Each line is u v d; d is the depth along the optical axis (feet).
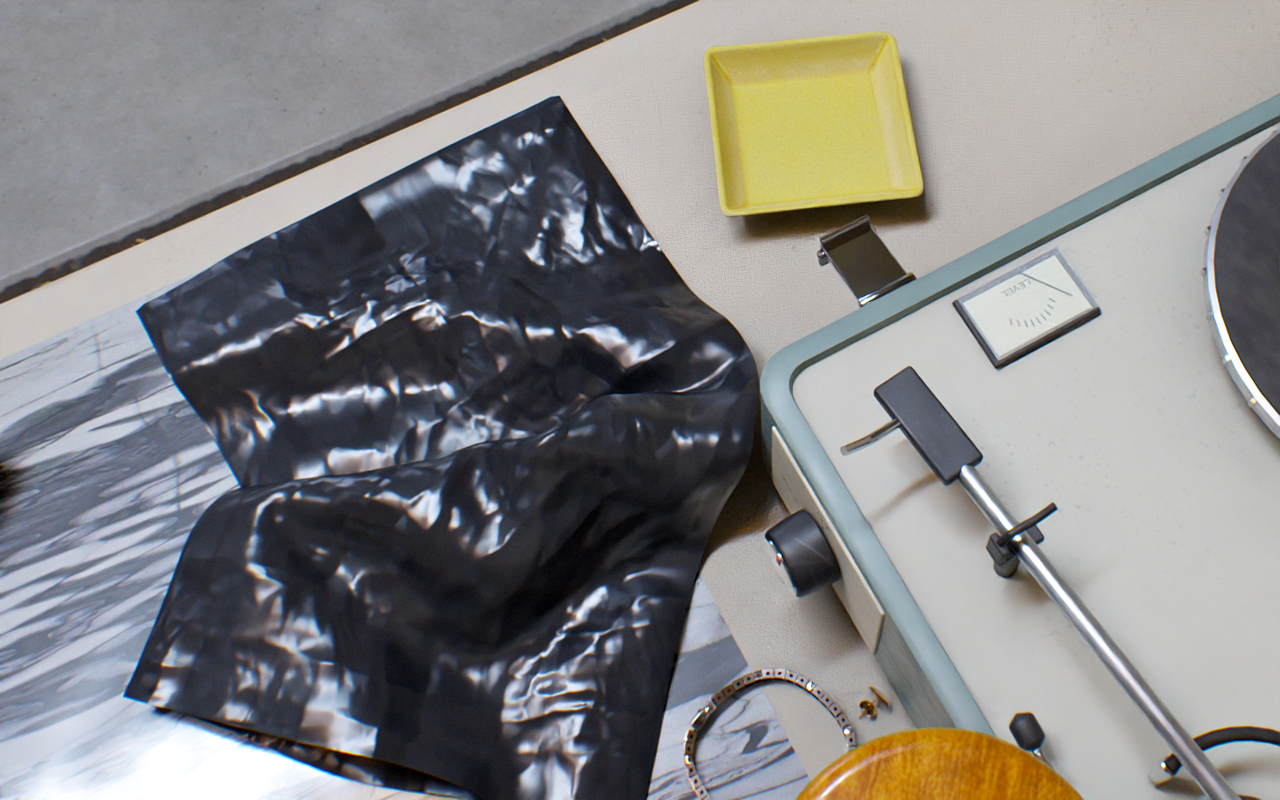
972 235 2.228
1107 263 1.925
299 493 1.879
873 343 1.859
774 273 2.185
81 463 2.009
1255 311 1.820
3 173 4.961
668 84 2.335
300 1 5.336
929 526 1.751
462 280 2.108
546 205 2.204
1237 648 1.697
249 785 1.825
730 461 1.892
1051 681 1.671
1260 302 1.826
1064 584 1.608
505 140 2.264
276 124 5.090
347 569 1.876
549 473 1.846
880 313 1.865
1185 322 1.889
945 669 1.660
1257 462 1.804
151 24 5.265
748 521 2.008
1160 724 1.542
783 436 1.794
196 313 2.089
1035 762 1.286
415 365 2.067
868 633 1.833
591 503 1.883
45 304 2.149
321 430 2.036
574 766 1.828
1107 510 1.768
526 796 1.819
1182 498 1.779
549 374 2.056
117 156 5.008
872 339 1.862
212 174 4.989
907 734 1.294
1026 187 2.271
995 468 1.788
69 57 5.187
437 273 2.117
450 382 2.062
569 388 2.060
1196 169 1.997
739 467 1.899
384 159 2.280
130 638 1.903
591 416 1.871
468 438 2.036
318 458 2.008
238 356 2.040
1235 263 1.850
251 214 2.231
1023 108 2.338
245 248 2.159
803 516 1.818
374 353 2.064
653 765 1.854
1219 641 1.700
